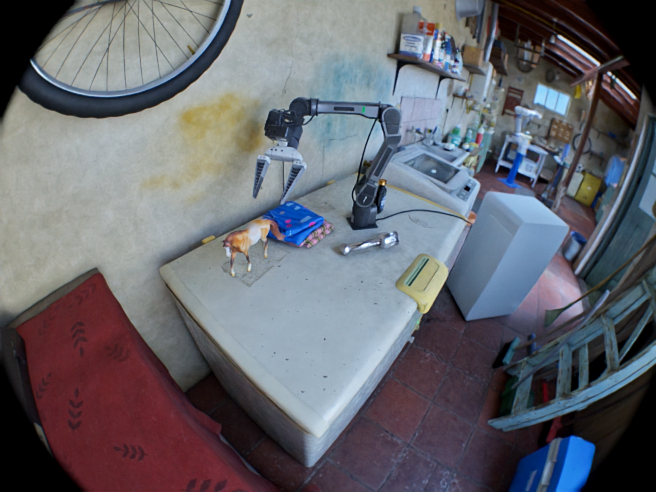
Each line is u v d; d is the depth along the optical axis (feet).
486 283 4.876
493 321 5.672
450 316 5.779
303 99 2.249
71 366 1.161
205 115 2.343
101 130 1.578
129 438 0.946
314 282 2.322
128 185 2.005
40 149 1.169
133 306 2.509
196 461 0.943
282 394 1.480
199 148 2.472
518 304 5.592
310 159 4.033
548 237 4.245
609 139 11.865
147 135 1.955
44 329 1.279
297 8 2.430
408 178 4.302
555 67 12.478
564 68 11.344
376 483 2.935
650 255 2.942
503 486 2.606
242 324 1.881
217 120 2.484
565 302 6.244
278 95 2.953
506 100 16.274
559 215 11.797
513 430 3.455
